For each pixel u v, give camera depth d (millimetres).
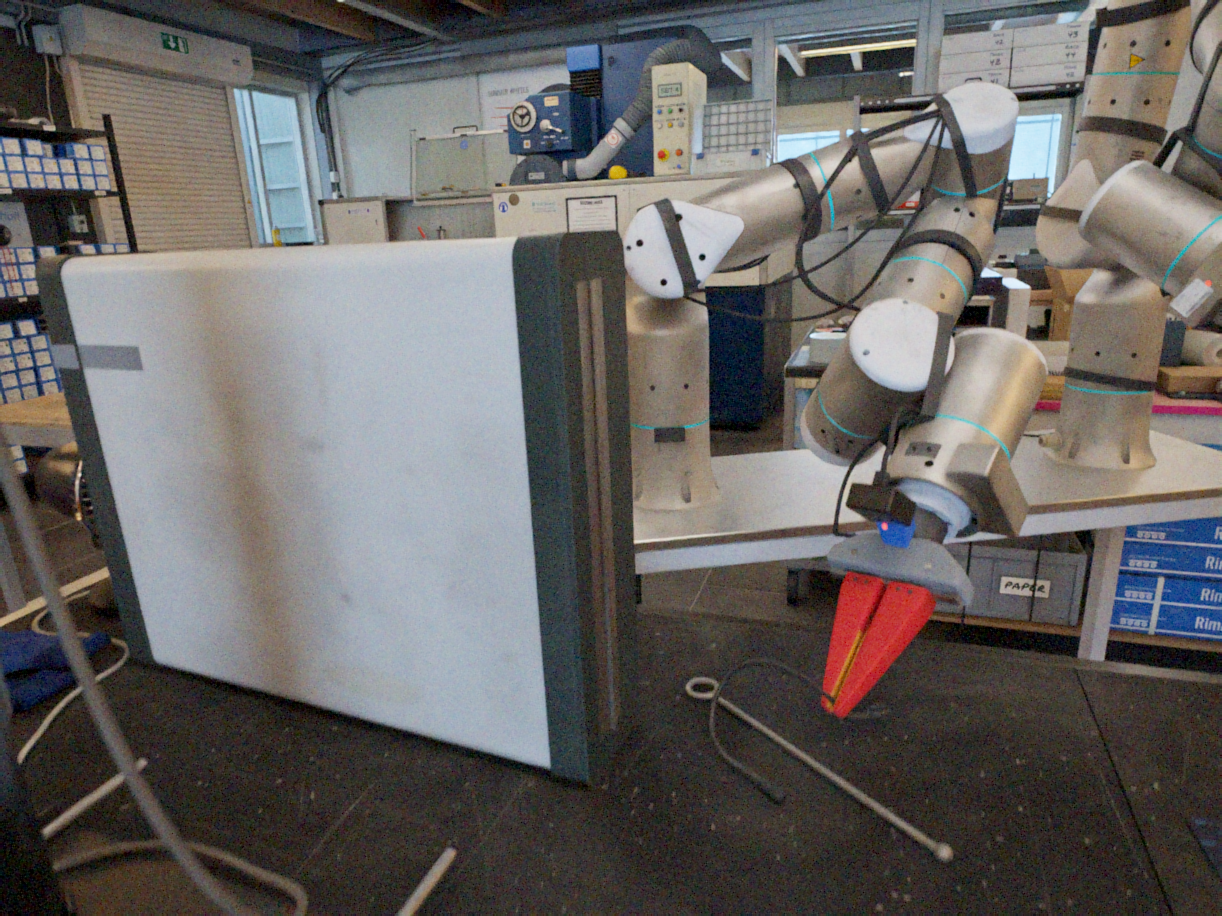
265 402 637
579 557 559
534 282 503
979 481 658
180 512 723
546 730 615
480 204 5227
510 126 4733
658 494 1120
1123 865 522
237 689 778
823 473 1253
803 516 1077
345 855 562
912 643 806
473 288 526
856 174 947
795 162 962
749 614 2487
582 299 527
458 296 533
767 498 1153
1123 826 555
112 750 369
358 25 6009
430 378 562
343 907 518
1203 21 828
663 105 4356
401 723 682
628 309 1097
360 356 583
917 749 646
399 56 6361
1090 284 1205
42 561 342
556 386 518
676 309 1073
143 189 5144
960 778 610
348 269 564
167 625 783
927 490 694
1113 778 602
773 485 1207
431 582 619
